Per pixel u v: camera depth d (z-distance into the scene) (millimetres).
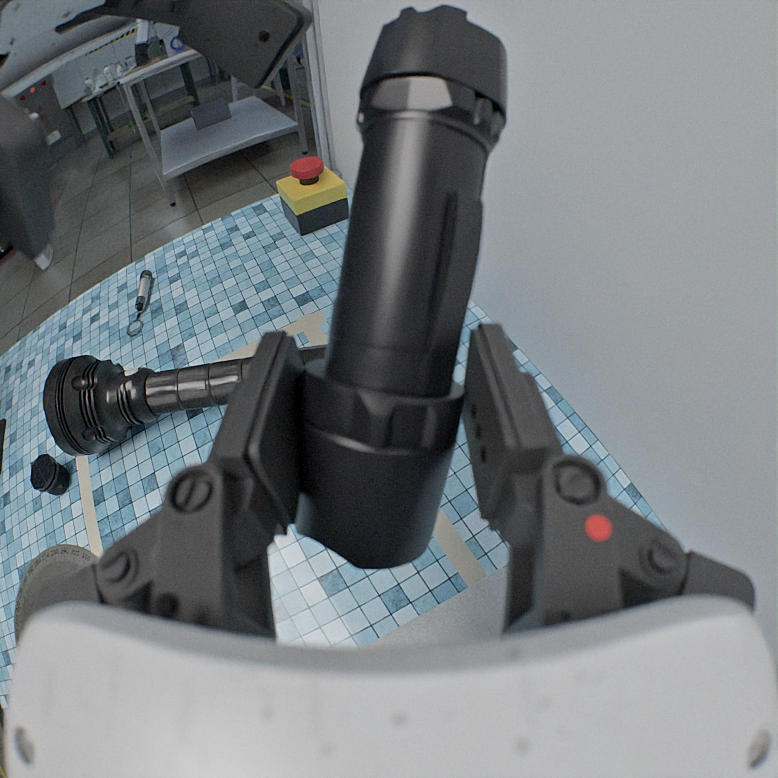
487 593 226
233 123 1997
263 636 53
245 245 422
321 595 229
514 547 68
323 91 375
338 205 416
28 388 323
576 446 281
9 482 258
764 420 133
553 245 231
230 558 51
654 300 178
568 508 52
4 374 337
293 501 81
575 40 121
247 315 360
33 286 1596
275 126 1859
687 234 139
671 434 205
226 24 64
